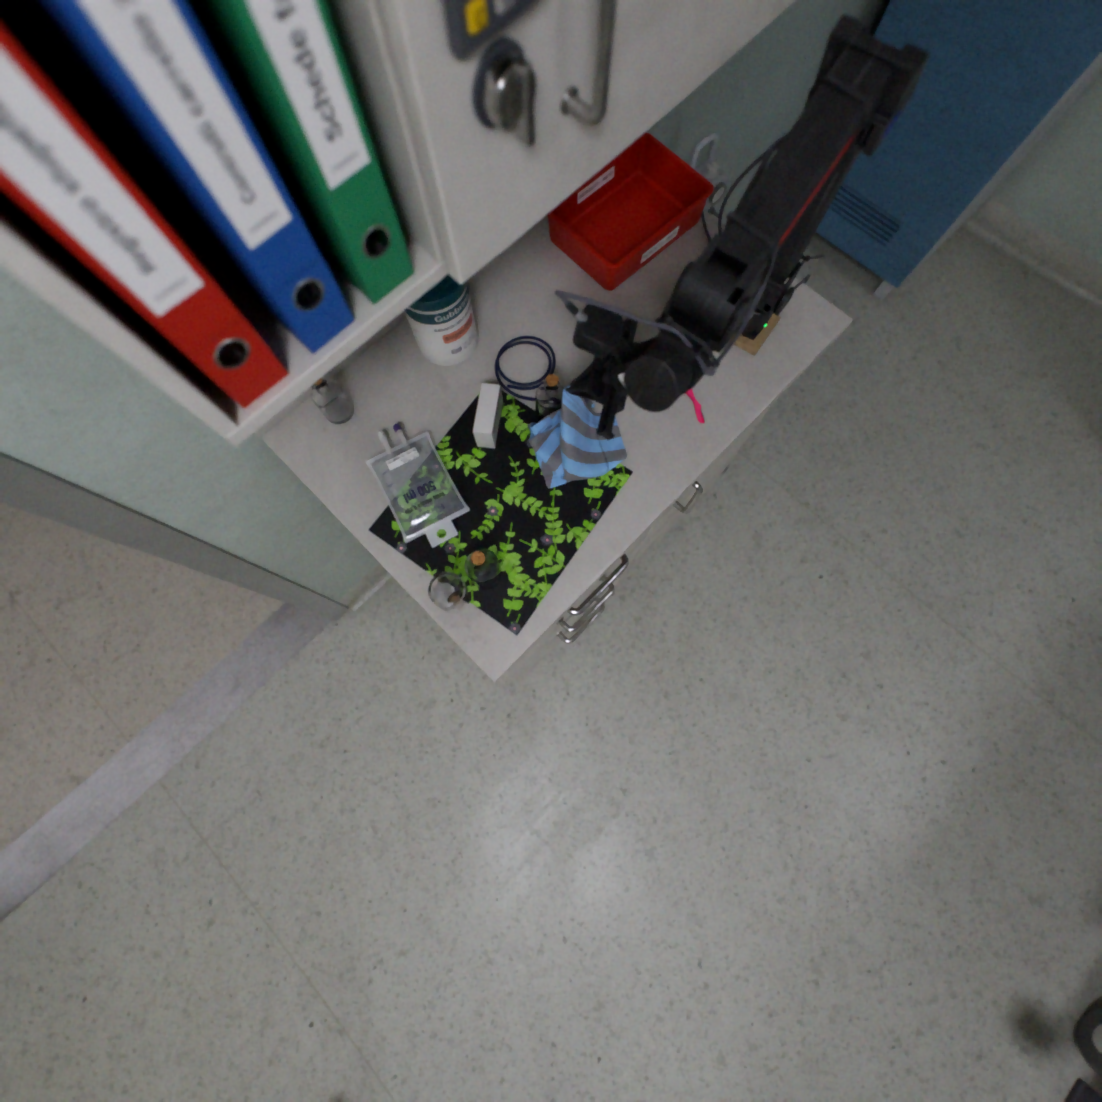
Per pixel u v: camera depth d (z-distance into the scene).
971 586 1.753
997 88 1.411
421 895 1.540
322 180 0.392
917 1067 1.439
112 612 1.755
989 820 1.581
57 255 0.389
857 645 1.709
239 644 1.723
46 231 0.498
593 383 0.687
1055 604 1.737
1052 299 2.021
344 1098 1.428
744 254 0.538
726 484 1.849
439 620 0.836
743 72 1.272
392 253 0.483
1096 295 2.000
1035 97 1.378
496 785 1.613
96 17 0.266
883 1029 1.458
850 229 1.890
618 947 1.504
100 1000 1.490
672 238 0.991
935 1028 1.459
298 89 0.343
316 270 0.439
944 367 1.956
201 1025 1.471
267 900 1.541
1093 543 1.787
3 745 1.655
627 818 1.587
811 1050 1.446
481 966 1.496
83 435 0.717
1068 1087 1.432
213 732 1.657
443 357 0.921
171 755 1.640
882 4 1.567
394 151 0.433
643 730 1.649
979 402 1.919
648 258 0.984
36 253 0.300
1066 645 1.705
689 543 1.798
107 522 0.830
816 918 1.520
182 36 0.290
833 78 0.517
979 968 1.492
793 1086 1.428
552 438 0.898
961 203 1.619
